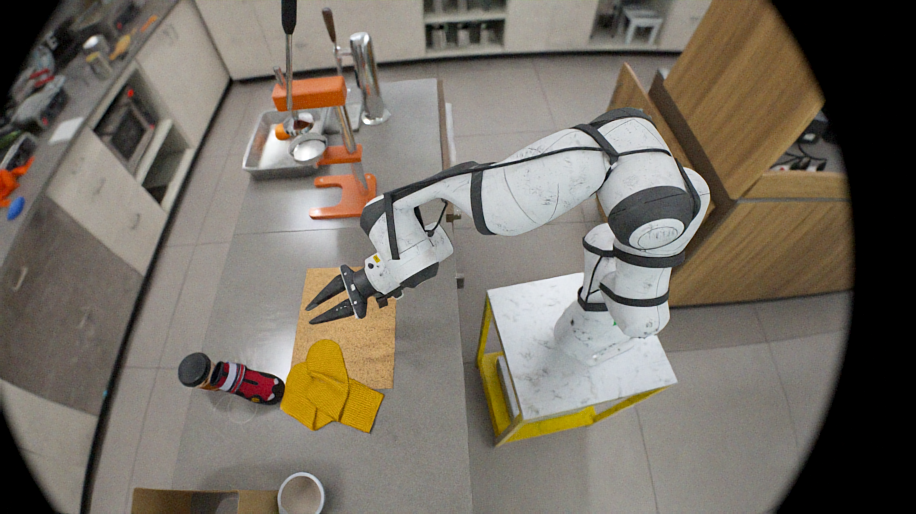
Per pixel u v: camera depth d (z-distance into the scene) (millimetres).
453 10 2854
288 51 751
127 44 2049
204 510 789
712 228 1237
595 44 2959
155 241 2245
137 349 2003
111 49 2069
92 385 1699
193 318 2078
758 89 966
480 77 3005
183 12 2489
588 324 885
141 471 1658
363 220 684
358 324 996
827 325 1708
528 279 2031
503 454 1603
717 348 1738
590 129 486
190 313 2097
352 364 941
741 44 1009
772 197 1090
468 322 1933
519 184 500
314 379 905
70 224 1635
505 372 1542
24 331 1353
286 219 1211
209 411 909
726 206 1157
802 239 1282
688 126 1322
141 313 2123
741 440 1507
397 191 628
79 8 2197
